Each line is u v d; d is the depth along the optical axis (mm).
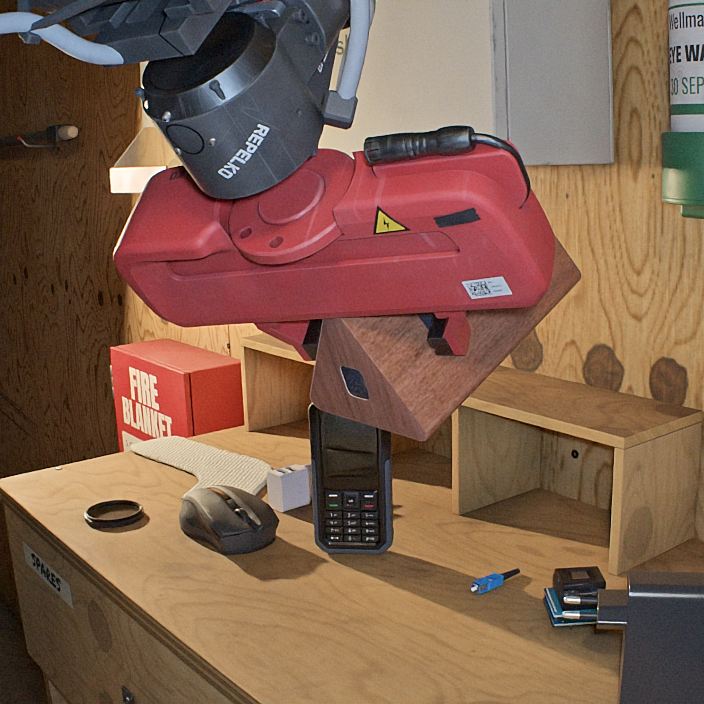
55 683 950
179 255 426
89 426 1845
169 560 775
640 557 728
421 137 369
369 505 763
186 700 670
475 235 384
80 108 1647
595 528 805
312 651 625
